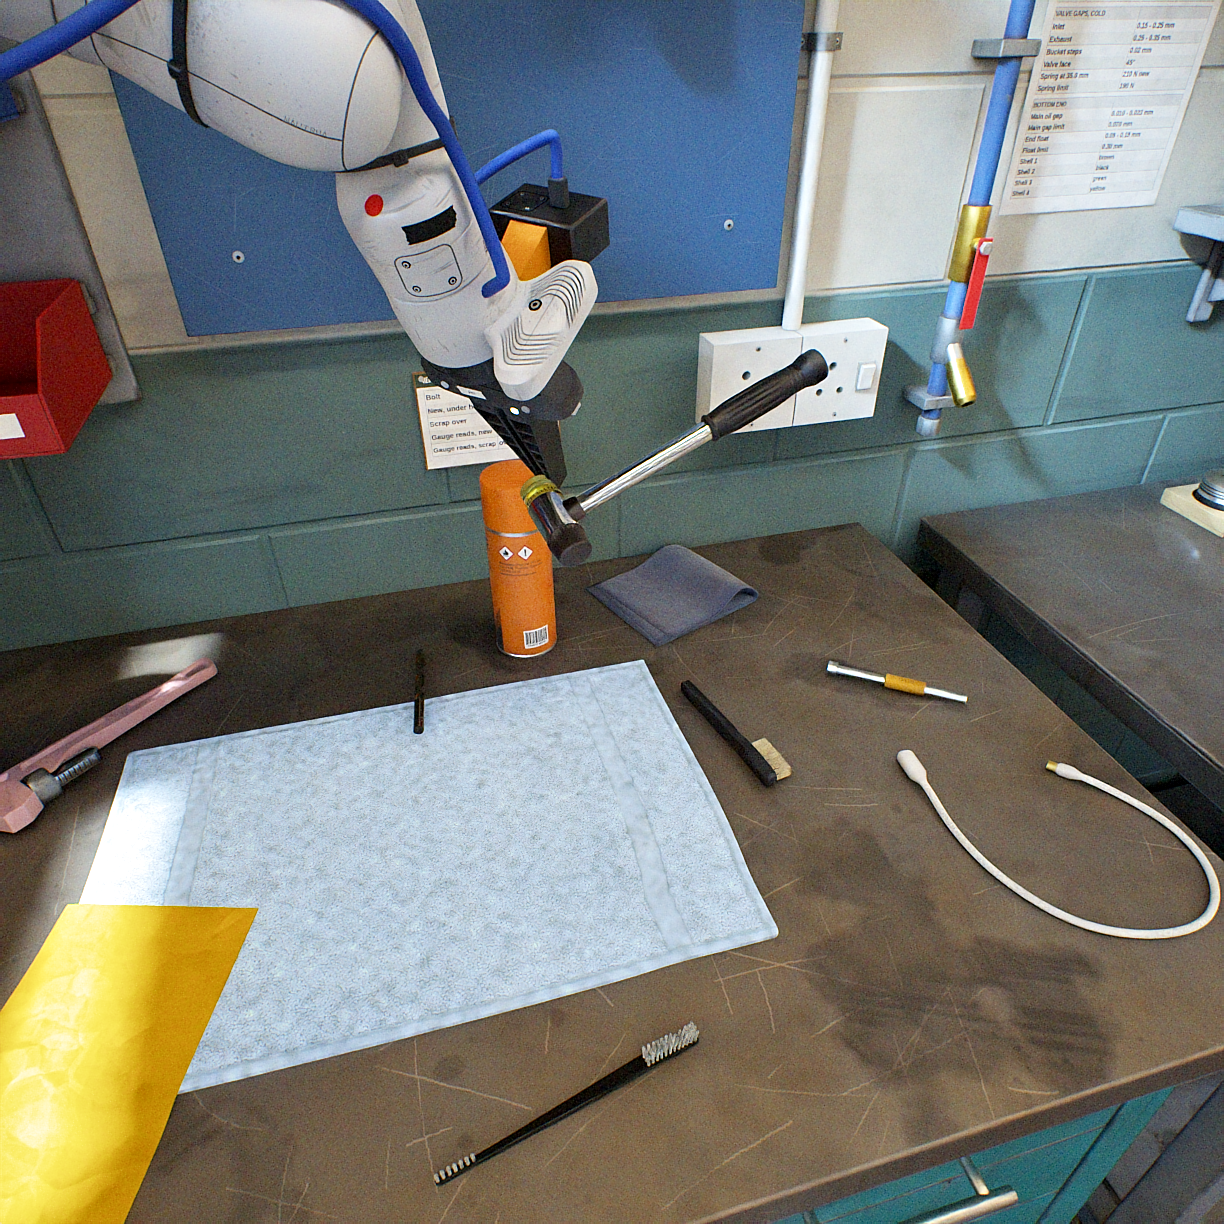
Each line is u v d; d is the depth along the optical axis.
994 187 0.910
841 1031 0.551
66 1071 0.530
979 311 0.991
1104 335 1.059
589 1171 0.485
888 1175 0.505
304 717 0.809
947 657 0.876
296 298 0.760
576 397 0.543
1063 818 0.697
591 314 0.873
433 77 0.398
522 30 0.693
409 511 0.942
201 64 0.326
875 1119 0.506
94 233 0.718
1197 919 0.612
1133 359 1.092
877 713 0.806
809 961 0.593
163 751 0.766
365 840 0.680
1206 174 0.970
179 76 0.326
